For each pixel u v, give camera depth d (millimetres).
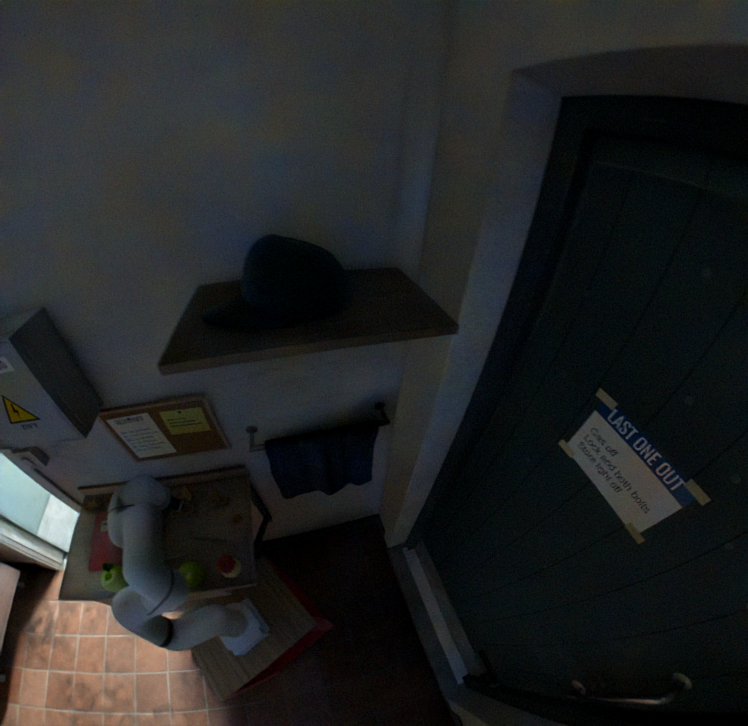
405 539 1521
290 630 645
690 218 224
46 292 355
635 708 247
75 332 428
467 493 869
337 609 1219
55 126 217
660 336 296
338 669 974
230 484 860
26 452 478
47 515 994
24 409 349
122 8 160
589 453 429
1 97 139
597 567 401
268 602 702
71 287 377
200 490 820
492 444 716
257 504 1033
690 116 163
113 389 543
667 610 256
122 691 629
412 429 855
